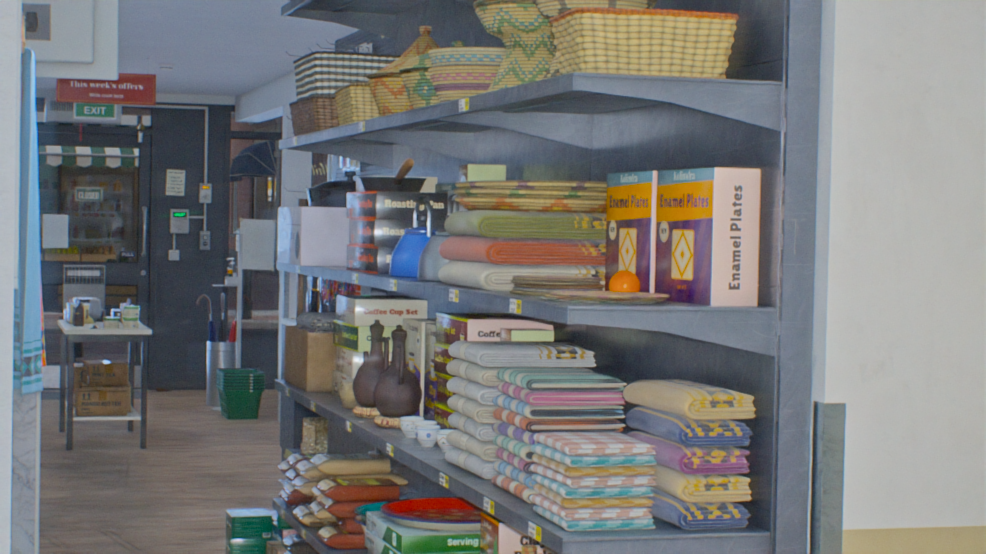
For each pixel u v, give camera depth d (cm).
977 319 320.0
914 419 317.3
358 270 480.2
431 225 439.5
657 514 325.2
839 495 313.8
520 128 404.6
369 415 483.2
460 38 520.5
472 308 504.8
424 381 476.6
